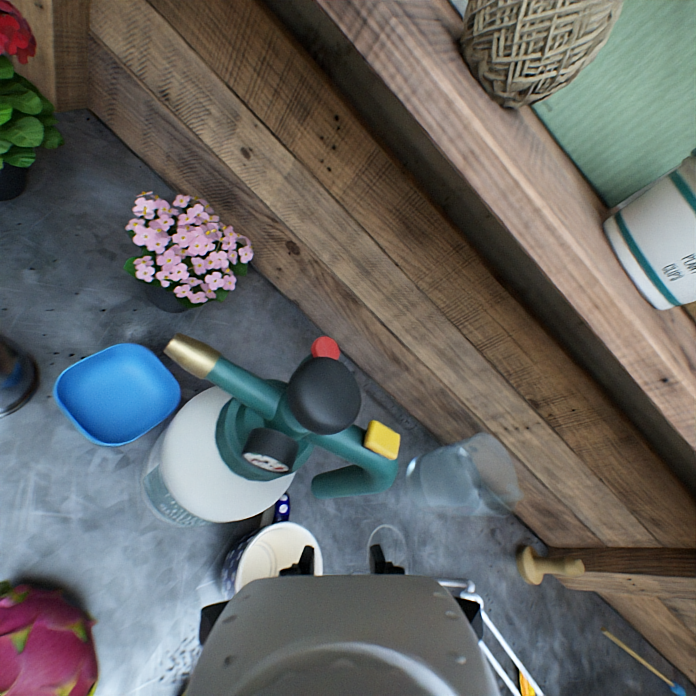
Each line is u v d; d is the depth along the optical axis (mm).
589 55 176
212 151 495
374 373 637
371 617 120
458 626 121
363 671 71
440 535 594
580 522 655
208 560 390
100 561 339
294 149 437
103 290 442
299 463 255
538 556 674
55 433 359
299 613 124
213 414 270
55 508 336
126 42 444
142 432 363
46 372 375
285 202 493
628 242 214
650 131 252
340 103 383
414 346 558
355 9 153
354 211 455
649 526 585
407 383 616
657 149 257
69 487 348
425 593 146
